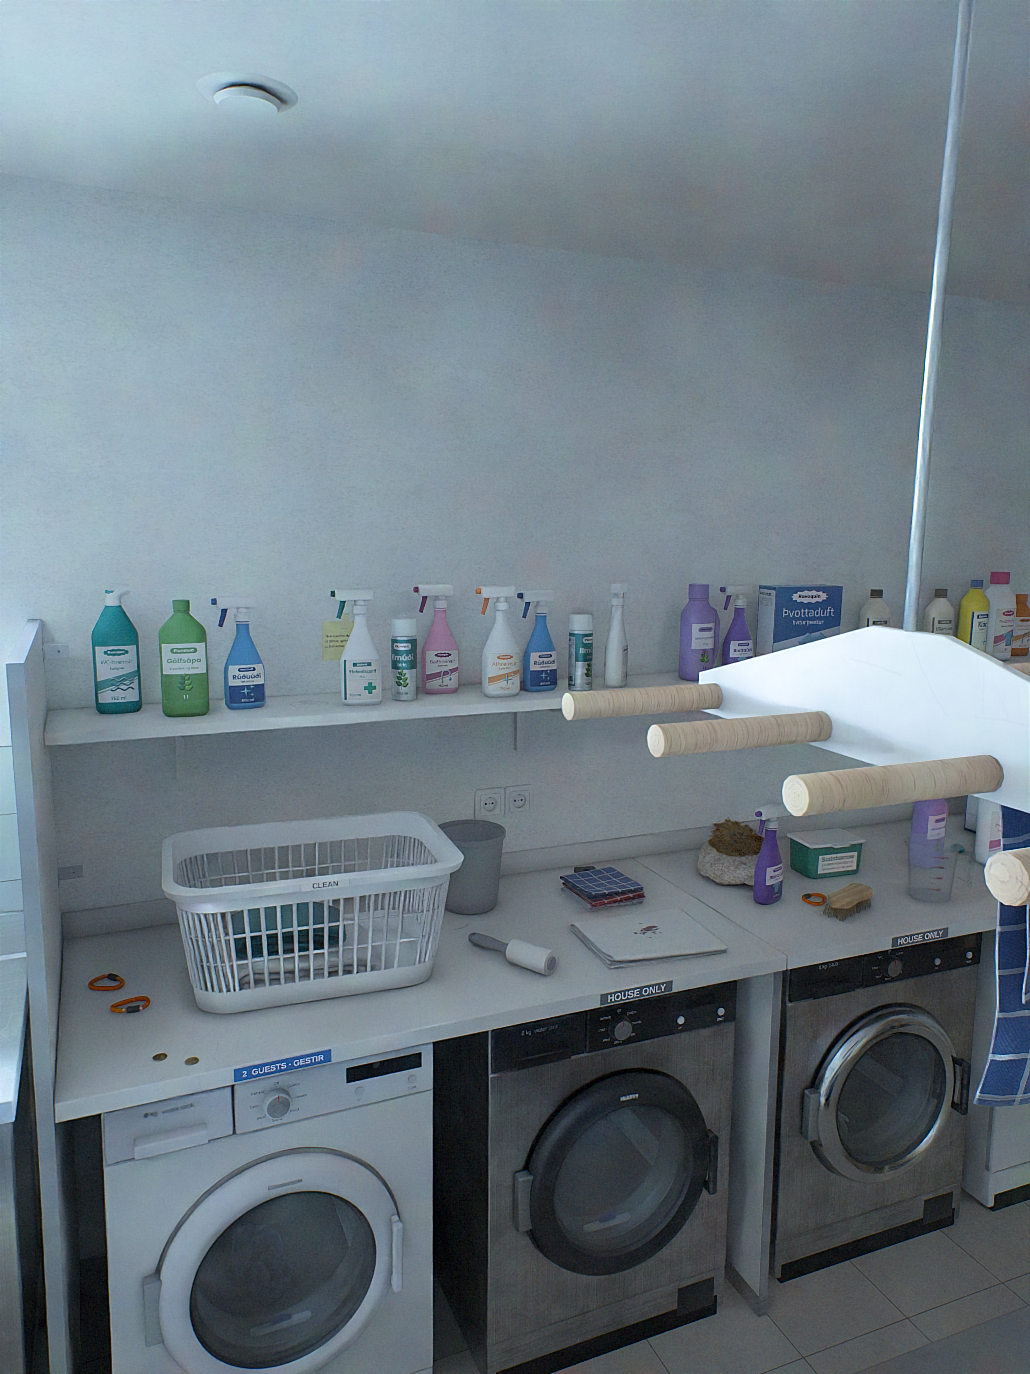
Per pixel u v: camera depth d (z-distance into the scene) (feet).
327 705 7.346
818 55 4.767
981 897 8.361
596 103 5.295
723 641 9.313
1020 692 1.813
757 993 7.490
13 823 7.141
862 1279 8.146
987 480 10.266
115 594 6.862
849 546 9.713
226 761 7.678
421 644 8.149
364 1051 5.993
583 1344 7.301
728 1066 7.433
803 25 4.487
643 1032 7.061
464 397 7.966
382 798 8.227
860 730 2.191
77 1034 6.038
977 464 10.179
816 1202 8.095
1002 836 2.659
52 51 4.830
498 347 8.012
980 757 1.866
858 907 7.952
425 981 6.725
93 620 7.154
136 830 7.499
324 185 6.619
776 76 4.982
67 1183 6.477
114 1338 5.907
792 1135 7.882
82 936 7.413
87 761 7.288
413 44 4.672
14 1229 5.649
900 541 9.951
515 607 8.426
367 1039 5.990
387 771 8.206
